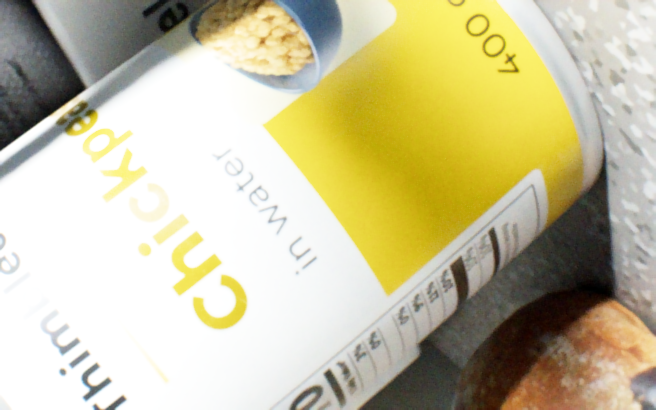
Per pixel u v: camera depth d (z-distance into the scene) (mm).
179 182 158
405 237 163
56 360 145
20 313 148
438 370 420
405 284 165
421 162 164
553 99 173
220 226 155
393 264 163
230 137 161
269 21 174
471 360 234
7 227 157
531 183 175
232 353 152
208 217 155
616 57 163
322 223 158
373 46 168
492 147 169
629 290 213
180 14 224
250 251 155
